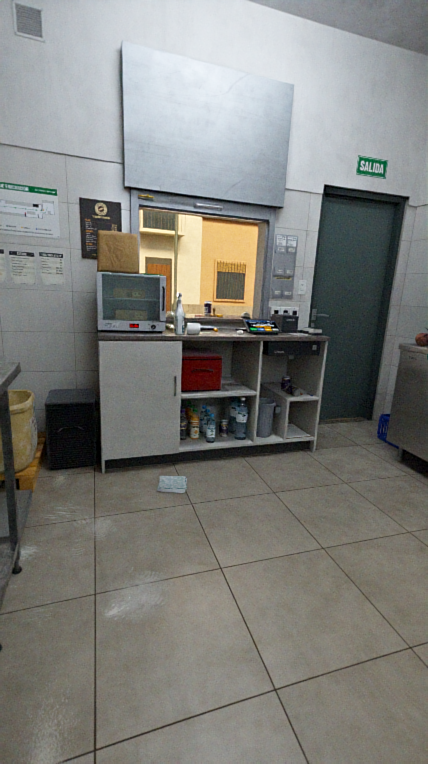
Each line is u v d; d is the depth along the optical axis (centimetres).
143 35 238.6
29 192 239.1
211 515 201.0
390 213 334.2
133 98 238.7
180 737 102.4
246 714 108.4
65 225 249.6
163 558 167.5
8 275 246.1
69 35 227.3
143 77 237.9
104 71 236.4
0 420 140.1
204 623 136.2
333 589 154.9
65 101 233.7
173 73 242.5
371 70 289.0
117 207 255.9
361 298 345.5
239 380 293.0
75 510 200.2
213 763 97.4
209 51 251.9
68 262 255.1
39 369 265.1
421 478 255.8
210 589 151.5
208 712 108.5
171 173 255.4
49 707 108.2
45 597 144.6
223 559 168.6
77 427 239.9
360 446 305.5
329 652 127.9
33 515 194.5
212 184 265.3
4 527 170.9
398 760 100.4
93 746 99.8
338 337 347.7
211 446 261.4
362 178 307.2
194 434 270.9
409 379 259.8
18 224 241.1
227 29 252.4
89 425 242.0
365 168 305.8
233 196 271.8
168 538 181.0
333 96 284.5
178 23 243.0
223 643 129.0
